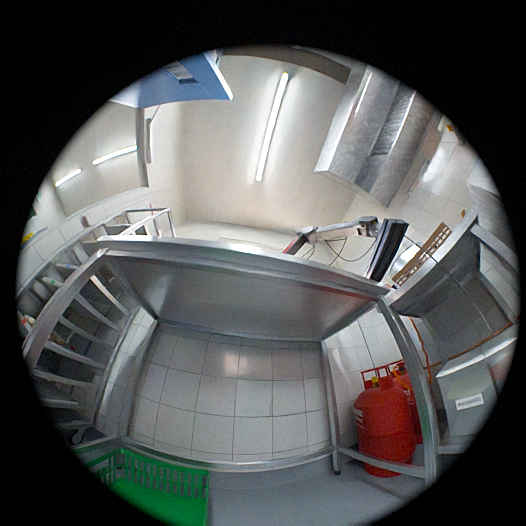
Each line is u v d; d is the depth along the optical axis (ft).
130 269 1.029
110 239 0.707
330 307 1.622
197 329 2.071
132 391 1.057
